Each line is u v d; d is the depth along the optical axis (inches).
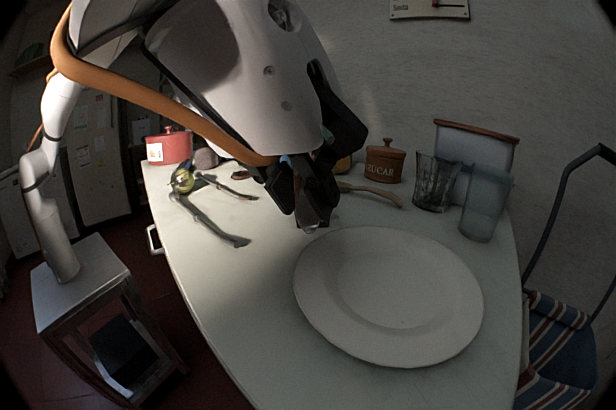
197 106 4.43
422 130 20.03
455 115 17.03
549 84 8.61
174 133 21.48
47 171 8.49
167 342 19.62
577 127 7.44
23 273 19.23
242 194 13.97
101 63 2.25
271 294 6.31
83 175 44.54
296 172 7.23
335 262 7.44
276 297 6.21
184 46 3.00
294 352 4.48
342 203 13.50
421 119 19.76
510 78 11.63
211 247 8.27
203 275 6.69
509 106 12.69
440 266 7.05
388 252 8.35
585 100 5.68
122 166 56.43
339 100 4.21
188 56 3.19
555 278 11.02
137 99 2.47
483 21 11.03
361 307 5.74
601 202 6.19
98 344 14.52
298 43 3.19
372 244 8.56
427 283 6.60
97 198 50.70
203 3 2.25
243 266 7.42
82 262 13.60
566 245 10.08
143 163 22.44
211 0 2.21
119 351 15.42
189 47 3.00
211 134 3.88
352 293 6.28
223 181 16.35
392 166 17.63
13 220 18.82
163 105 2.87
